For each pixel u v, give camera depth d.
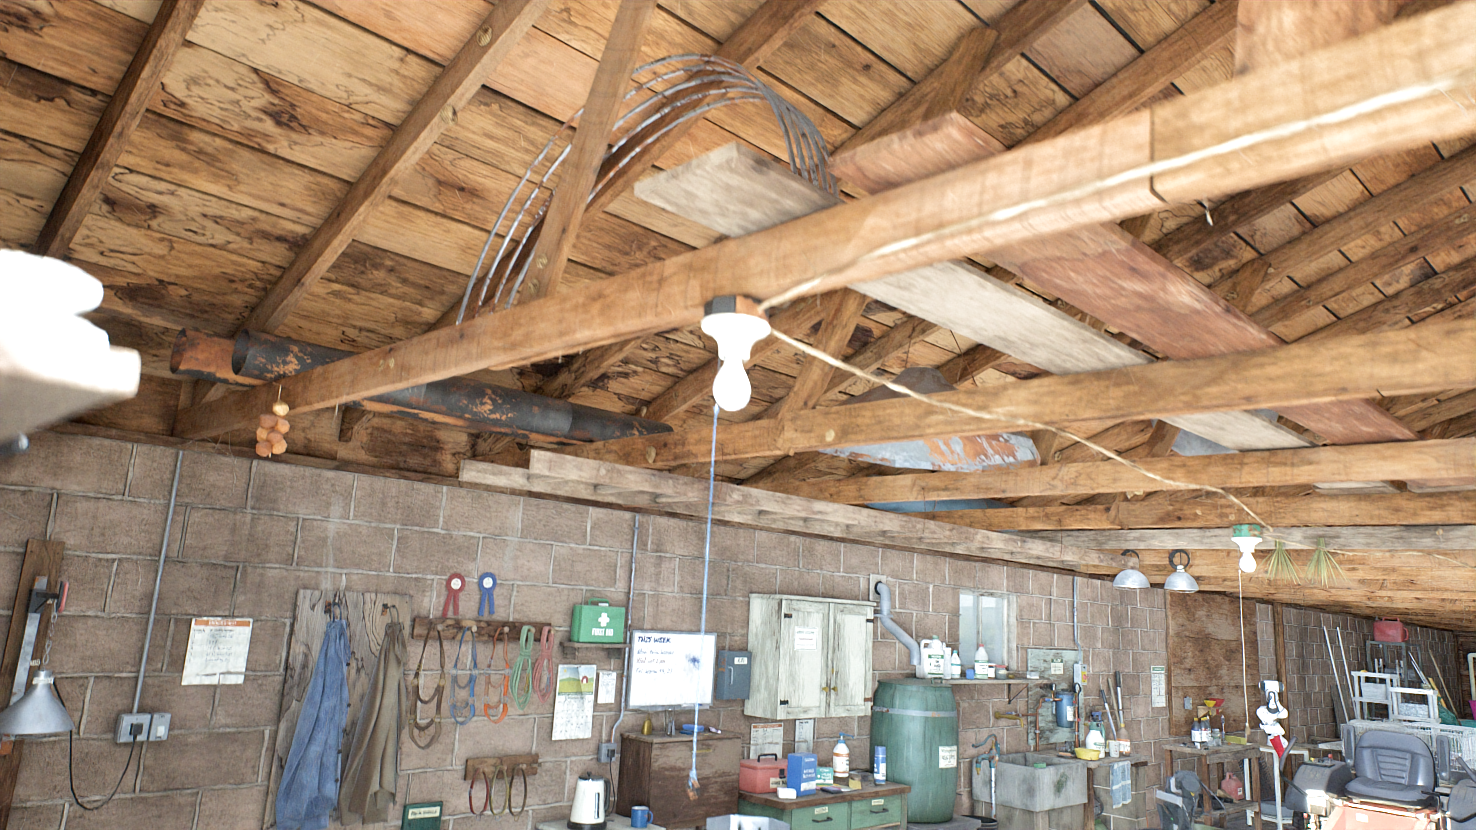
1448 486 3.888
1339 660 13.800
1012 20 2.970
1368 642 14.721
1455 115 1.018
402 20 2.607
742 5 2.778
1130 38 3.251
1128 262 1.759
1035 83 3.314
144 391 3.767
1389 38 1.061
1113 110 3.329
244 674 3.810
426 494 4.405
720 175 1.500
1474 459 2.968
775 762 5.425
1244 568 4.484
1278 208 4.361
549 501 4.873
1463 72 0.997
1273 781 11.545
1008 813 6.974
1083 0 2.843
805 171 1.907
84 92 2.623
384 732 3.971
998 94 3.325
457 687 4.428
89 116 2.691
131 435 3.629
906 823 5.753
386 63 2.719
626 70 2.223
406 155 2.872
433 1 2.574
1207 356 2.312
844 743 6.033
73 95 2.625
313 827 3.829
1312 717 12.765
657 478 3.301
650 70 2.923
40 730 3.017
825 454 5.508
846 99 3.197
